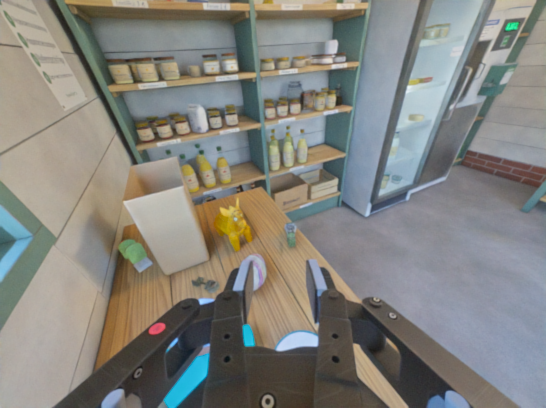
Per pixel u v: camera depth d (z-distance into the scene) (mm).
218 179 1665
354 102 1693
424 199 2302
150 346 81
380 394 376
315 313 117
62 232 472
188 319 95
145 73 1085
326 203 2203
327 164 2233
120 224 791
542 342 1201
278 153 1669
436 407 68
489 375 1093
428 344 80
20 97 498
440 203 2228
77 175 611
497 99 2420
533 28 2105
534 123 2247
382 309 97
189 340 100
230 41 1421
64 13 889
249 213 823
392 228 1967
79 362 412
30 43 626
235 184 1601
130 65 1167
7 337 306
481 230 1884
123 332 488
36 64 613
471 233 1861
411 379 79
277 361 75
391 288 1482
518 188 2364
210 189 1545
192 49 1359
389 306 99
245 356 70
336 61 1510
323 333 79
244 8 1108
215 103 1567
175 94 1436
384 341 98
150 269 629
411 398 80
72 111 722
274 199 1885
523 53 2191
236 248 654
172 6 996
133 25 1205
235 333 79
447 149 2201
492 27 1615
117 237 730
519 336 1225
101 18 1149
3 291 305
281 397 64
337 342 75
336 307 99
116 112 1098
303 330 450
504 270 1557
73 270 467
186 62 1377
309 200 2082
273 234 719
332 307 99
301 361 74
